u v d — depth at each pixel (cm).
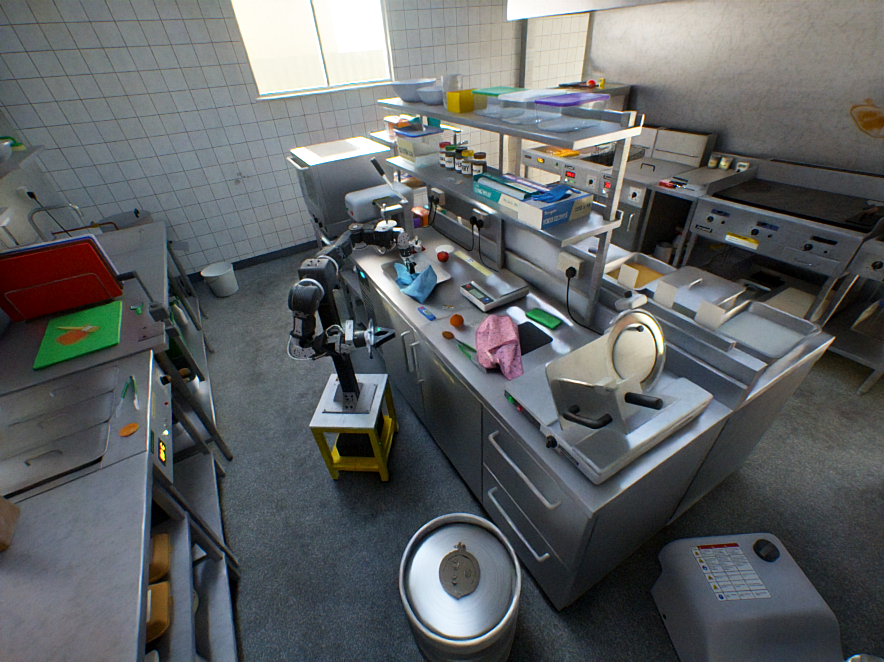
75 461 125.1
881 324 241.4
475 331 168.2
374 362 293.7
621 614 159.1
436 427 206.1
